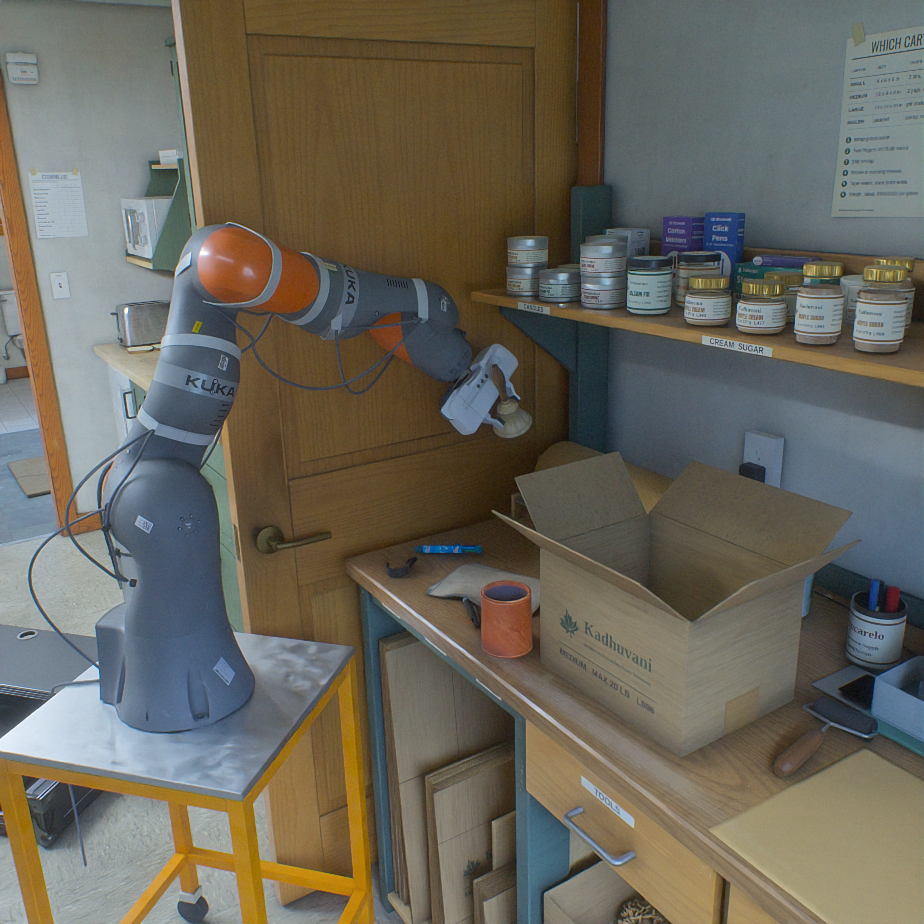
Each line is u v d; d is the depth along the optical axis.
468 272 1.986
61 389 4.238
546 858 1.519
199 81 1.587
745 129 1.666
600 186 1.946
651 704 1.252
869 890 0.994
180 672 1.516
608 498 1.500
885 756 1.213
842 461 1.627
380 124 1.791
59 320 4.159
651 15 1.804
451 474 2.095
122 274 4.256
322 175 1.753
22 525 4.569
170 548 1.429
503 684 1.415
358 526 1.994
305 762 2.077
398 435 1.994
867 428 1.571
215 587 1.527
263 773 1.430
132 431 1.498
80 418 4.316
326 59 1.701
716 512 1.443
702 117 1.745
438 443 2.063
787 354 1.240
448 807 1.806
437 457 2.062
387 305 1.627
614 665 1.304
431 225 1.908
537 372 2.156
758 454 1.754
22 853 1.549
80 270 4.153
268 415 1.814
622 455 2.135
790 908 0.978
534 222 2.051
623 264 1.597
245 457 1.811
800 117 1.566
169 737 1.505
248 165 1.669
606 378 2.092
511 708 1.467
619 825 1.241
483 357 1.805
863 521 1.614
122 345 4.170
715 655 1.208
